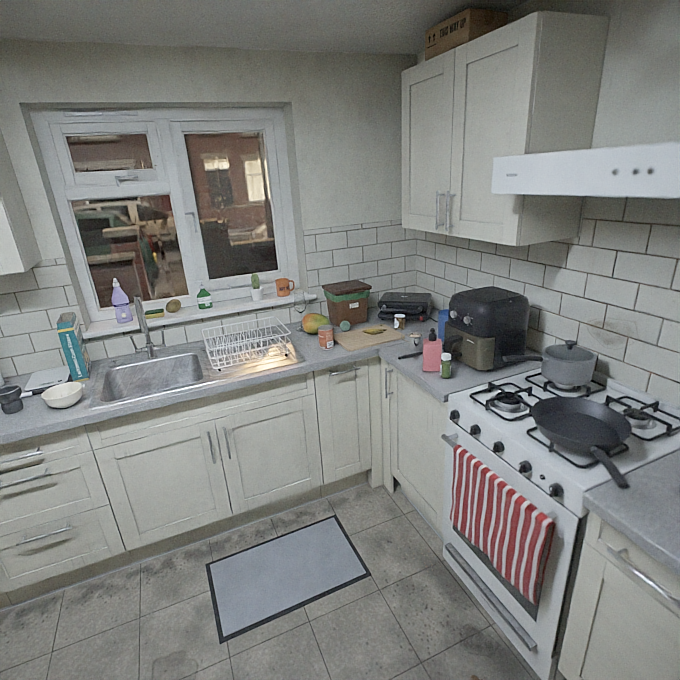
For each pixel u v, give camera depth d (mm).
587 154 1097
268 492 2192
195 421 1908
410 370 1872
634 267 1490
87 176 2083
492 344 1740
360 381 2195
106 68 1845
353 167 2415
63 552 1870
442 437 1630
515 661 1581
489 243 2121
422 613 1772
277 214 2503
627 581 1099
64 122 1965
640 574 1014
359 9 1643
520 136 1444
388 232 2630
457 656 1609
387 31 1927
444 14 1759
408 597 1842
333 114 2279
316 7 1595
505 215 1574
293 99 2178
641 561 1060
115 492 1867
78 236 2157
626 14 1361
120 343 2224
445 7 1682
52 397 1780
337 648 1663
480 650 1624
